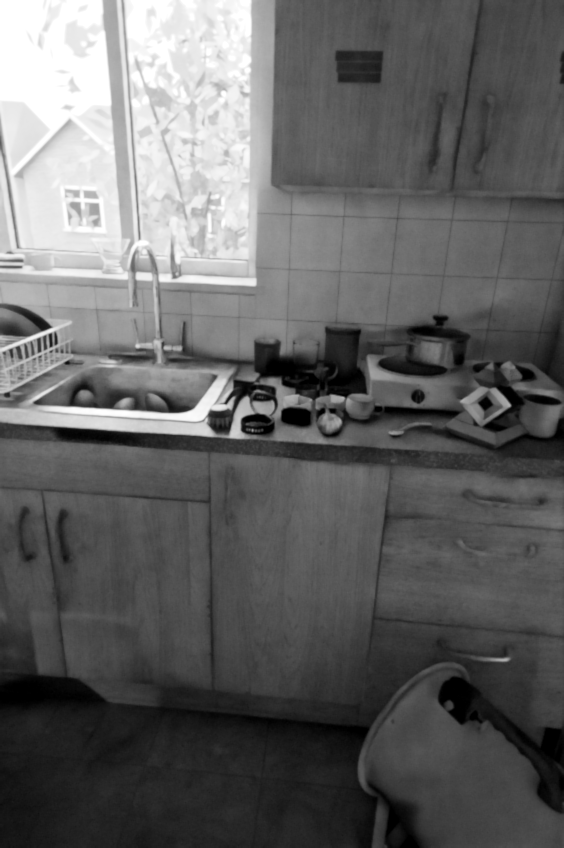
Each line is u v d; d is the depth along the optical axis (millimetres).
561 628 1263
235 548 1263
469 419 1142
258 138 1465
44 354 1502
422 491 1166
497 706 1365
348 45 1111
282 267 1573
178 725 1504
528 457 1077
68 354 1606
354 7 1088
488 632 1286
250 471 1185
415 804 1061
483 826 966
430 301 1572
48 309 1681
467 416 1148
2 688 1585
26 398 1287
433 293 1563
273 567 1273
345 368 1530
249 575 1287
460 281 1545
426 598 1267
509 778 1001
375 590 1295
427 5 1078
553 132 1136
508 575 1224
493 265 1522
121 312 1664
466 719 1092
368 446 1098
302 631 1335
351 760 1428
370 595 1278
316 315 1615
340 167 1192
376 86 1133
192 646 1383
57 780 1357
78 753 1422
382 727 1153
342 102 1148
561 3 1060
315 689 1399
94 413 1206
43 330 1517
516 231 1485
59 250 1818
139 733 1478
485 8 1072
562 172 1161
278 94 1153
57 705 1553
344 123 1161
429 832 1033
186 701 1544
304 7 1095
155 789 1342
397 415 1278
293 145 1185
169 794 1332
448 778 1034
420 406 1296
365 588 1272
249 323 1641
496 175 1173
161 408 1503
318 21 1102
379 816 1163
